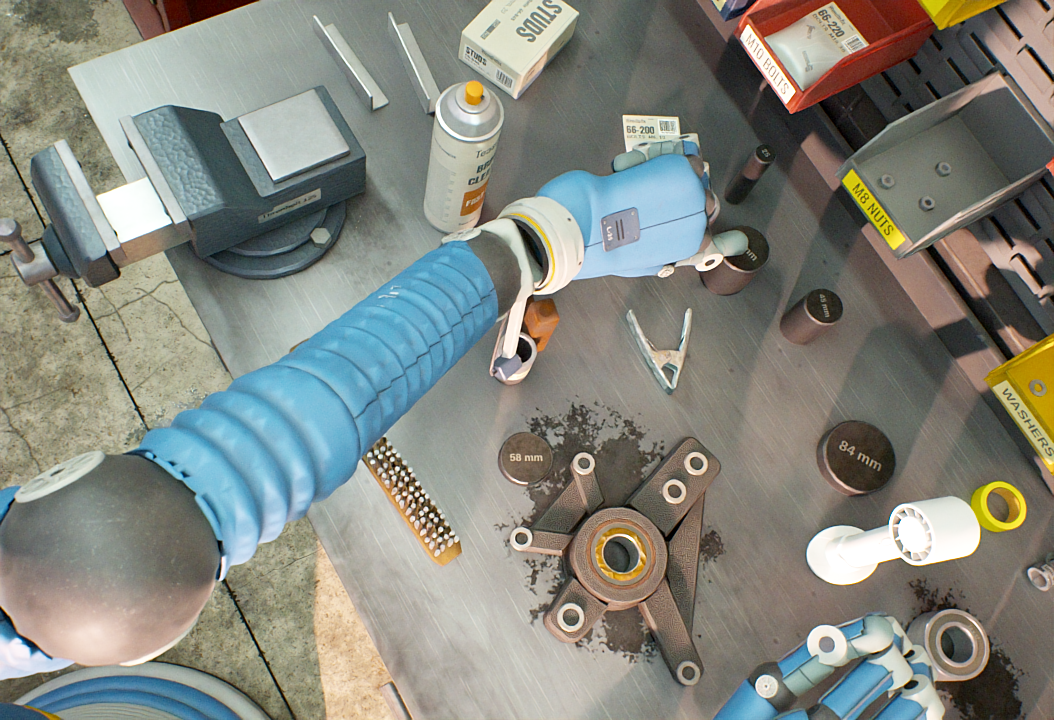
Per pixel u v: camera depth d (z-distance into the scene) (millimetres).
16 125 2042
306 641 1800
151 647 498
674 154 923
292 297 1065
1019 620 1073
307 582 1834
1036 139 932
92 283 981
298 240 1055
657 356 1091
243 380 587
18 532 474
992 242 1052
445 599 985
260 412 555
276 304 1059
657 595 986
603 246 903
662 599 985
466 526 1012
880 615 745
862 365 1147
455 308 729
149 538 480
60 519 470
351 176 1037
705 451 1038
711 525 1054
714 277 1120
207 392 1922
